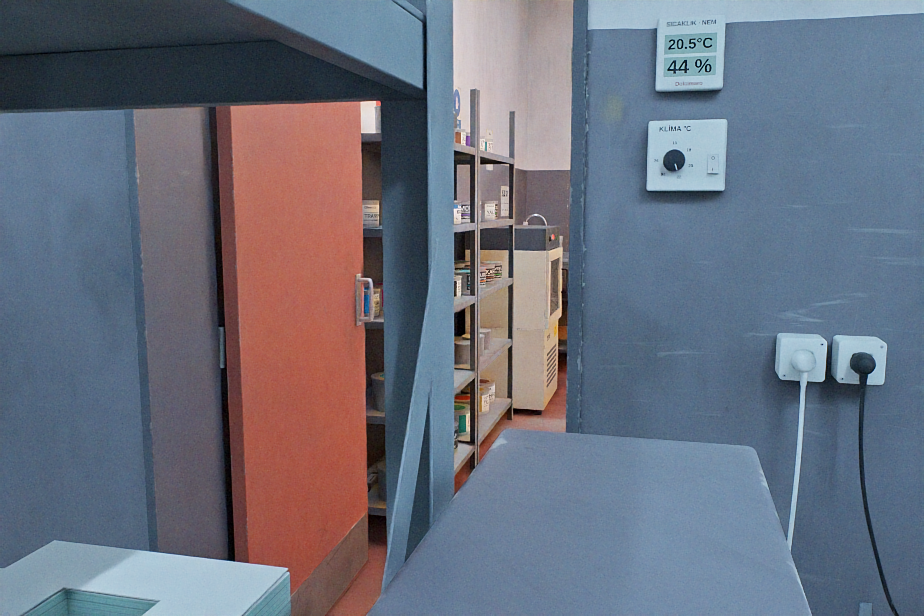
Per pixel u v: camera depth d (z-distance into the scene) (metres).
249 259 1.960
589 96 1.372
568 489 0.300
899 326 1.295
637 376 1.415
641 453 0.344
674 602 0.216
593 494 0.295
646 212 1.373
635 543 0.253
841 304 1.313
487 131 5.677
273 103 0.374
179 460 1.780
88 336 1.703
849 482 1.347
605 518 0.273
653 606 0.214
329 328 2.481
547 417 4.930
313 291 2.351
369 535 3.182
